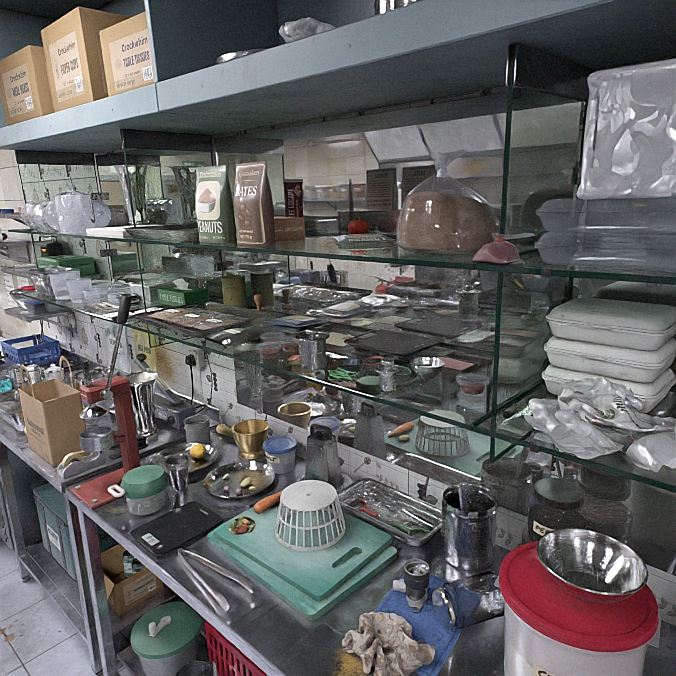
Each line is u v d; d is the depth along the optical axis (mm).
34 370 2941
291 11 1622
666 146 698
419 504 1640
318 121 1655
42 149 2448
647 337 959
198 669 1823
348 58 994
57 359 3421
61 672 2214
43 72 2087
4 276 4080
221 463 2008
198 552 1514
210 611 1302
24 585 2713
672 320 993
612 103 726
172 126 1749
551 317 1066
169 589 2405
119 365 2833
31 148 2394
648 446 796
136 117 1539
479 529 1372
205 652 2097
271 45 1664
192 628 2012
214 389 2401
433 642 1187
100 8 2345
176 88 1374
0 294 4261
